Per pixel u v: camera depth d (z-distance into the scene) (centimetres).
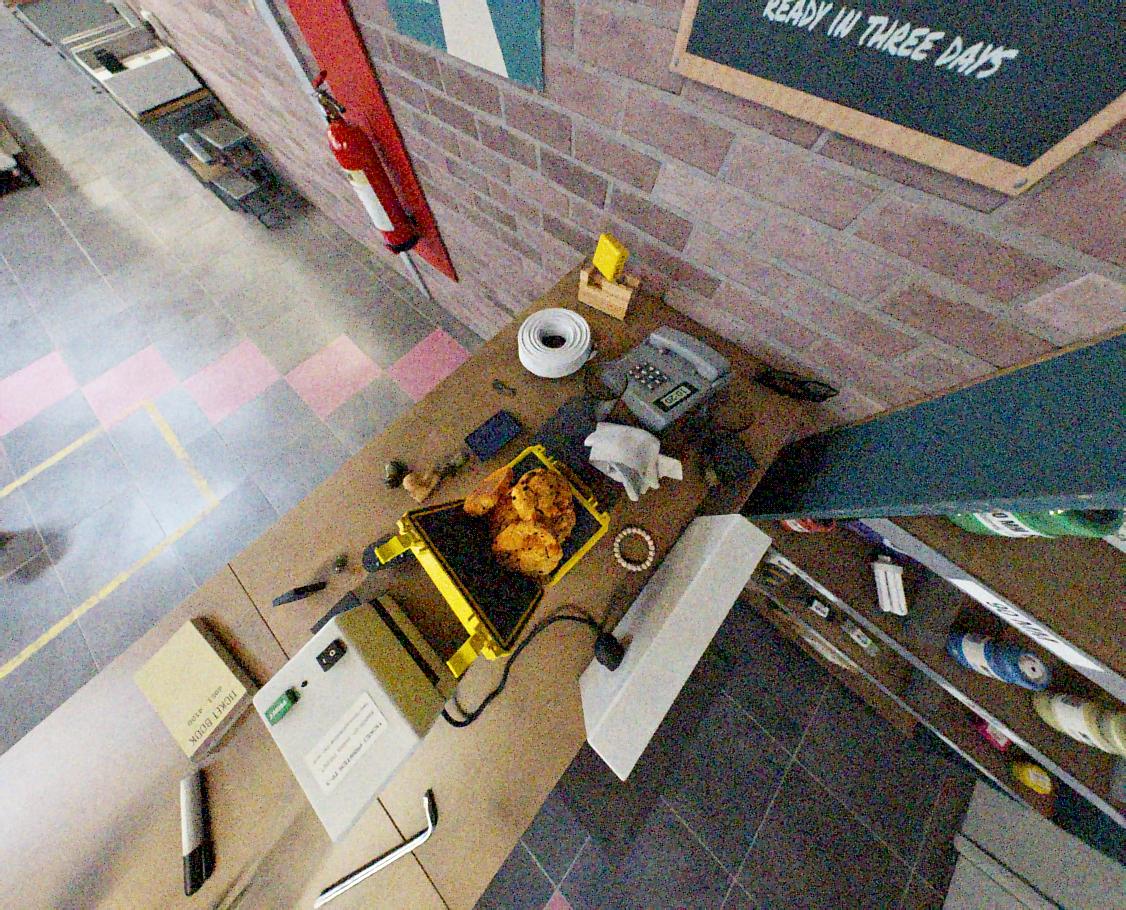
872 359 47.2
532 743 39.8
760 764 109.1
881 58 27.2
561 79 48.1
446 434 56.1
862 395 52.3
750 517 64.0
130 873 36.3
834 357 50.6
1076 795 72.9
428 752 39.7
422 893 35.2
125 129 273.8
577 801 106.2
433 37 57.6
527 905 97.9
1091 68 21.9
